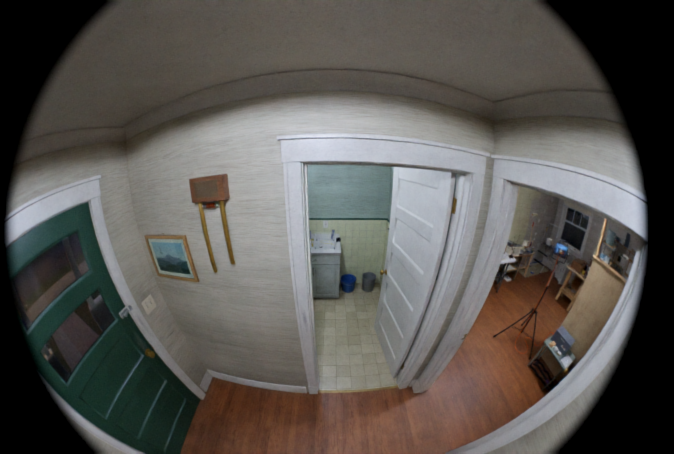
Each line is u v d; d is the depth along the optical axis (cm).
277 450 88.5
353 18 27.4
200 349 134.9
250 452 81.5
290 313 110.3
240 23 25.2
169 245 95.4
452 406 113.1
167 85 44.5
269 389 151.9
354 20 28.2
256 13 22.7
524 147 51.3
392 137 72.5
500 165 69.0
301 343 117.7
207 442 78.3
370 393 148.5
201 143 76.2
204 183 77.8
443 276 105.4
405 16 23.2
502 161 67.0
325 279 279.6
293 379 142.4
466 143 73.4
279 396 145.3
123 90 30.4
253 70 54.4
